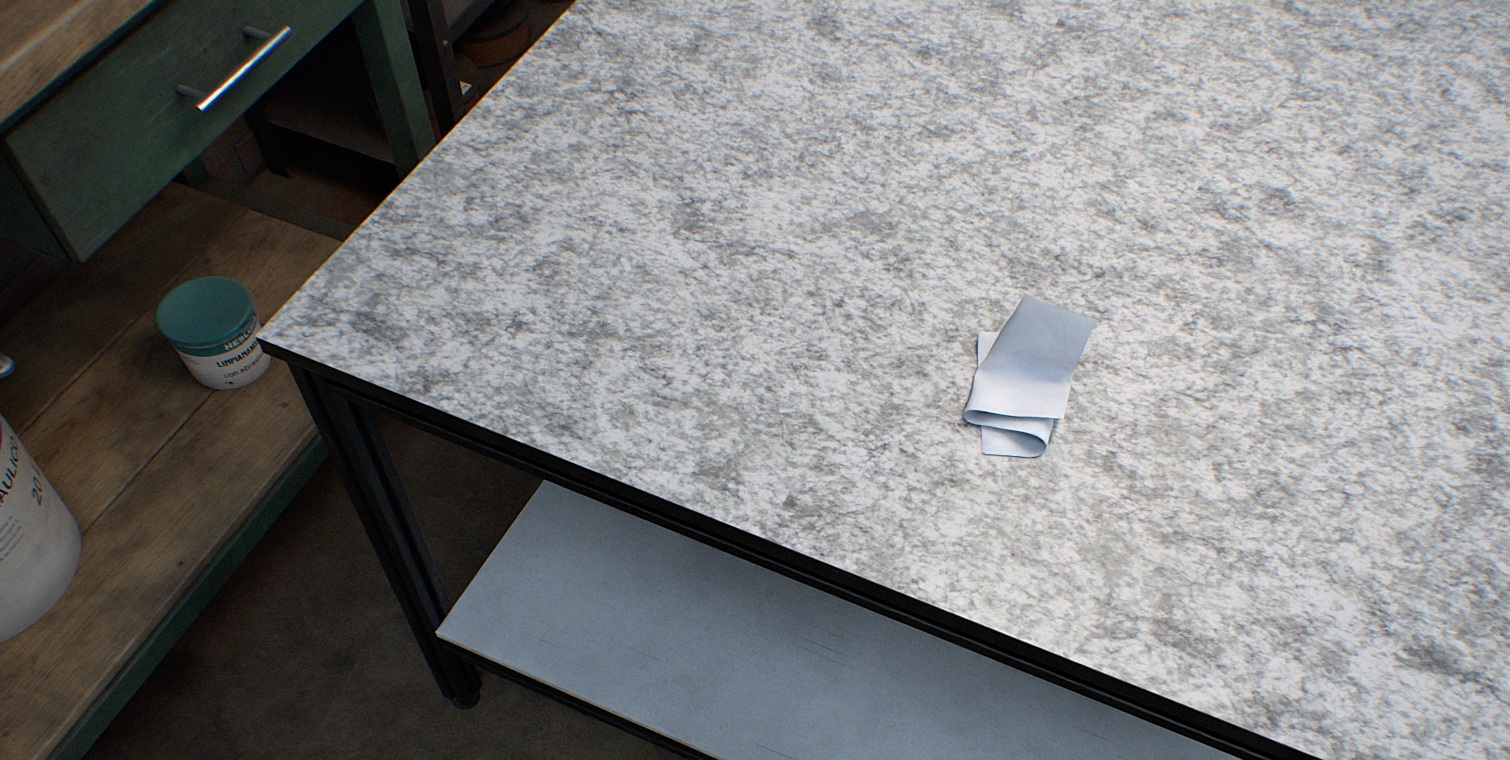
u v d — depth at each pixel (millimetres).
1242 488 985
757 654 1451
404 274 1076
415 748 1616
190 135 1251
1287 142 1224
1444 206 1181
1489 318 1101
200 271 1794
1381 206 1178
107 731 1612
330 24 1386
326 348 1026
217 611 1716
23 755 1379
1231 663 897
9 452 1363
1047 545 947
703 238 1116
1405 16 1350
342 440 1141
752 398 1015
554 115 1200
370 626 1713
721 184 1156
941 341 1059
